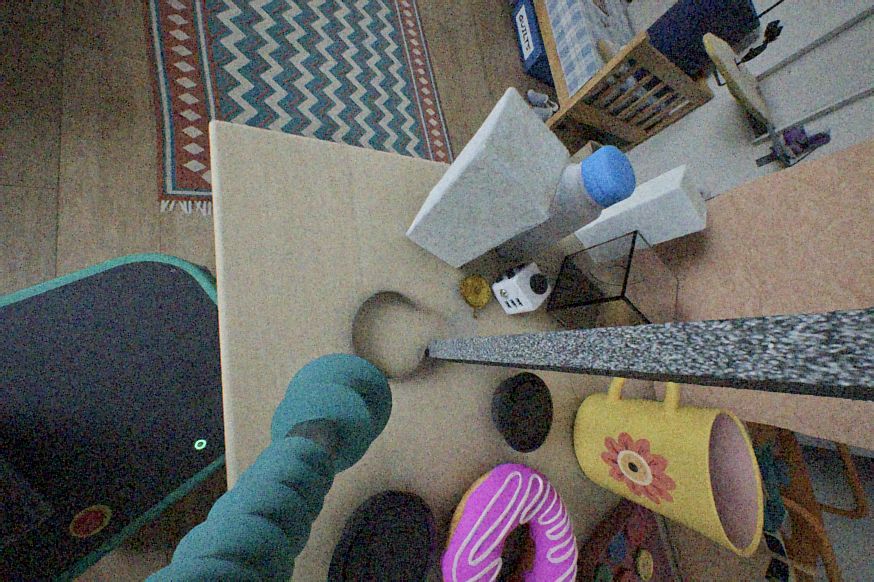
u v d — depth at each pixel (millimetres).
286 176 169
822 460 1031
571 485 233
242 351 141
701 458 164
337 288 171
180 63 870
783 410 242
